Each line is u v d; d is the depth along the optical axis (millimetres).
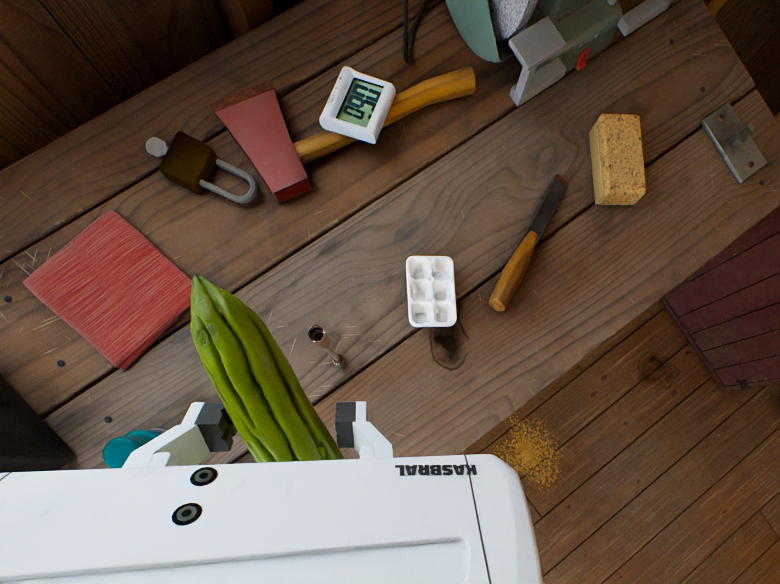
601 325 559
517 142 545
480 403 532
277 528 115
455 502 132
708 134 587
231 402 154
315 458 166
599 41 535
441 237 527
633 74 572
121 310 463
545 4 489
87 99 523
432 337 524
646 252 571
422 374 521
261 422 156
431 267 502
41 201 459
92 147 468
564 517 1492
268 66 498
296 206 501
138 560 103
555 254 550
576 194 556
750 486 1610
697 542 1571
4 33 428
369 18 518
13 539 102
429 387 522
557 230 566
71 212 464
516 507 134
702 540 1575
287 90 503
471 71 508
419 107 513
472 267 533
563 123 555
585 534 1503
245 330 152
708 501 1581
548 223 550
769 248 1112
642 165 534
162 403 475
